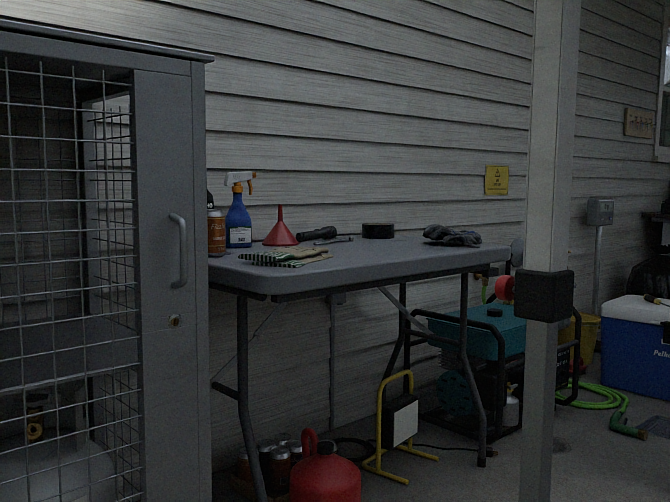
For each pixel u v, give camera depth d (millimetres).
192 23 1756
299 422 2168
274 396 2081
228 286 1426
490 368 2204
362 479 1904
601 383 2824
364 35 2220
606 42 3545
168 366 1136
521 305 607
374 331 2401
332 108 2154
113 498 1301
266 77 1947
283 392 2107
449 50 2565
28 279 1515
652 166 4175
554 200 580
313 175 2120
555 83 571
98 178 1518
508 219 2986
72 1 1529
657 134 4161
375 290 2390
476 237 1839
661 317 2588
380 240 2031
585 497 1807
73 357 1177
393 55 2341
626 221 3958
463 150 2700
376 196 2336
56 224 1551
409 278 1638
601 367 2811
